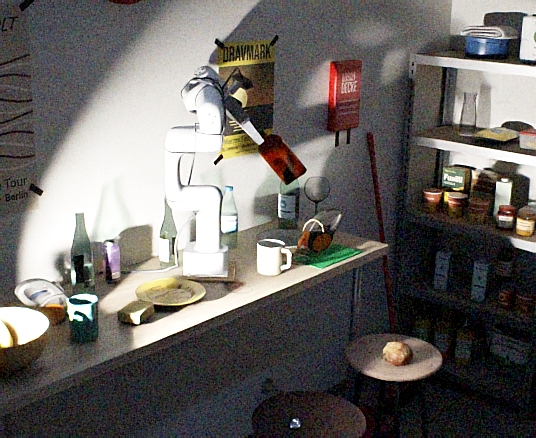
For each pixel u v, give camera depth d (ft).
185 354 9.454
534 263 12.449
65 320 7.034
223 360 10.022
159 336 6.776
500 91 12.246
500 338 12.249
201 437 10.014
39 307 6.761
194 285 7.781
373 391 12.448
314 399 7.587
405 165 12.174
